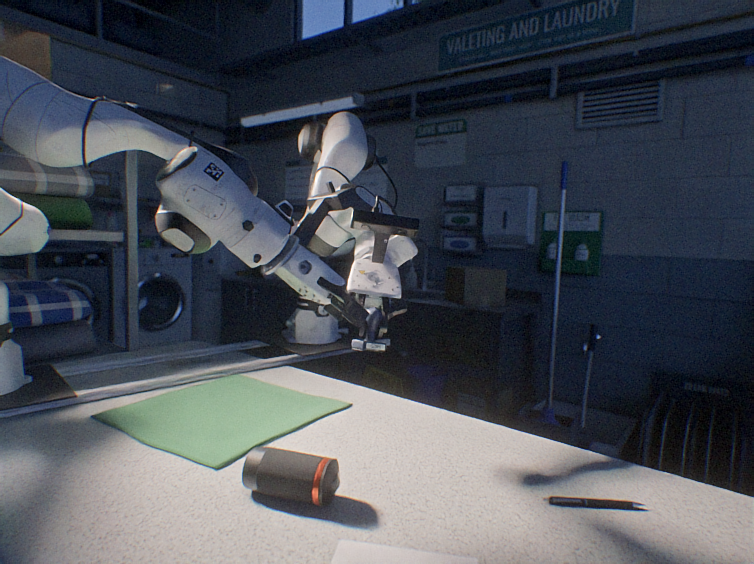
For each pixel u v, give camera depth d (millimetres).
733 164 2265
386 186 3496
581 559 557
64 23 3709
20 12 3301
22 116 635
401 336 2735
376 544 537
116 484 685
